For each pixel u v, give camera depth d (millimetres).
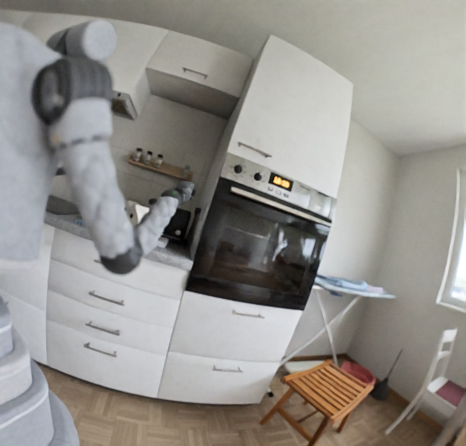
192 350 820
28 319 608
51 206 746
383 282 1758
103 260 350
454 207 1198
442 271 1188
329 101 957
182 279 800
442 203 1324
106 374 713
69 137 222
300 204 903
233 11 949
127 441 518
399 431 712
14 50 143
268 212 864
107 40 344
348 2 650
